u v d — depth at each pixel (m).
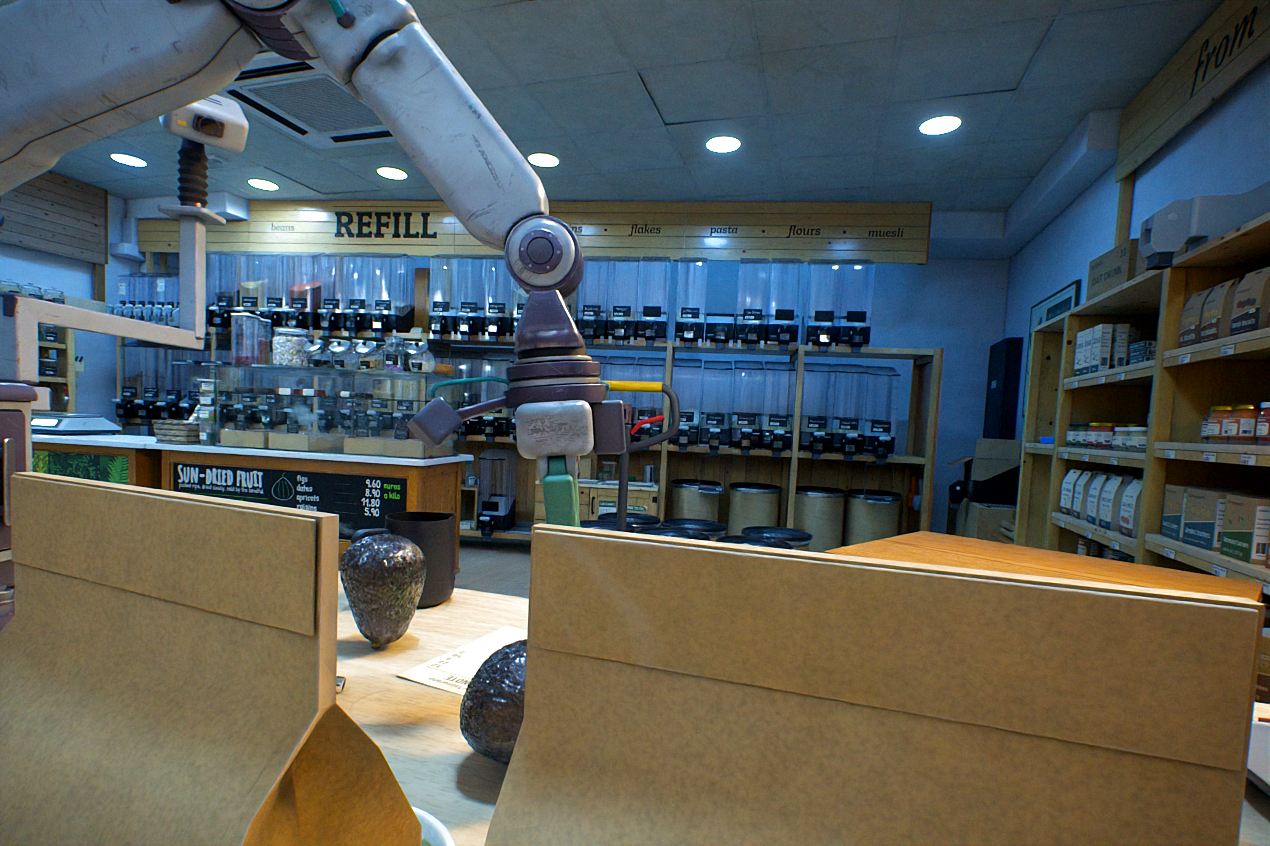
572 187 4.755
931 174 4.206
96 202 5.237
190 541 0.129
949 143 3.748
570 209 5.038
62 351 4.995
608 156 4.163
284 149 4.302
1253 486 2.002
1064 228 4.151
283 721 0.118
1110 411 2.864
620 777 0.108
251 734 0.118
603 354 5.892
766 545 2.944
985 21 2.633
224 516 0.124
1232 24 2.348
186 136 0.808
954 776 0.095
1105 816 0.089
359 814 0.130
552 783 0.110
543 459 0.399
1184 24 2.592
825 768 0.101
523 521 5.421
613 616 0.110
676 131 3.761
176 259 5.893
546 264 0.402
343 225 5.292
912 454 4.944
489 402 0.417
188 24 0.396
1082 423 2.737
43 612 0.154
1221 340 1.745
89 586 0.146
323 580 0.116
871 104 3.343
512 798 0.110
